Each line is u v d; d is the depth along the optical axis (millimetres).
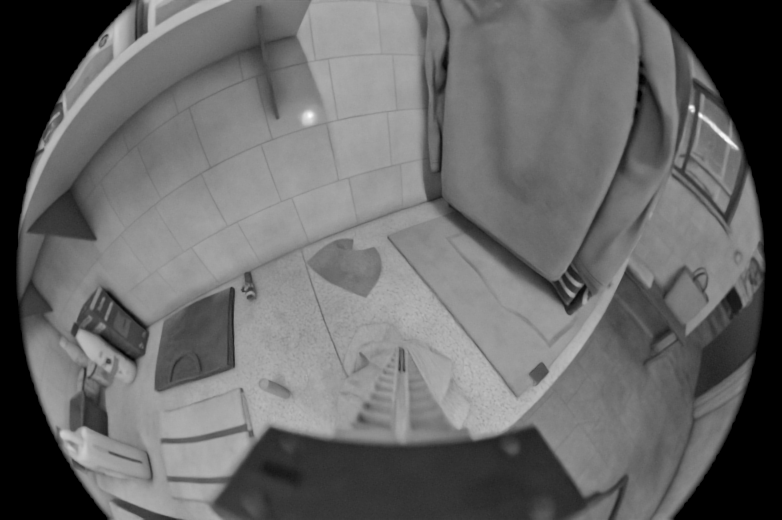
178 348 337
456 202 483
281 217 485
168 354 322
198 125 243
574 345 314
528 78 192
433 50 282
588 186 194
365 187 547
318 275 494
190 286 442
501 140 311
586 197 203
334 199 528
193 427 233
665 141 62
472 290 421
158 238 316
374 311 418
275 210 465
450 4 167
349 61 305
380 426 88
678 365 581
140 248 290
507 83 224
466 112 335
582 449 628
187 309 415
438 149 465
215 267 461
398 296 438
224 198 376
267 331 398
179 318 395
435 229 562
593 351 1032
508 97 241
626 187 148
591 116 138
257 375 332
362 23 243
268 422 273
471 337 356
